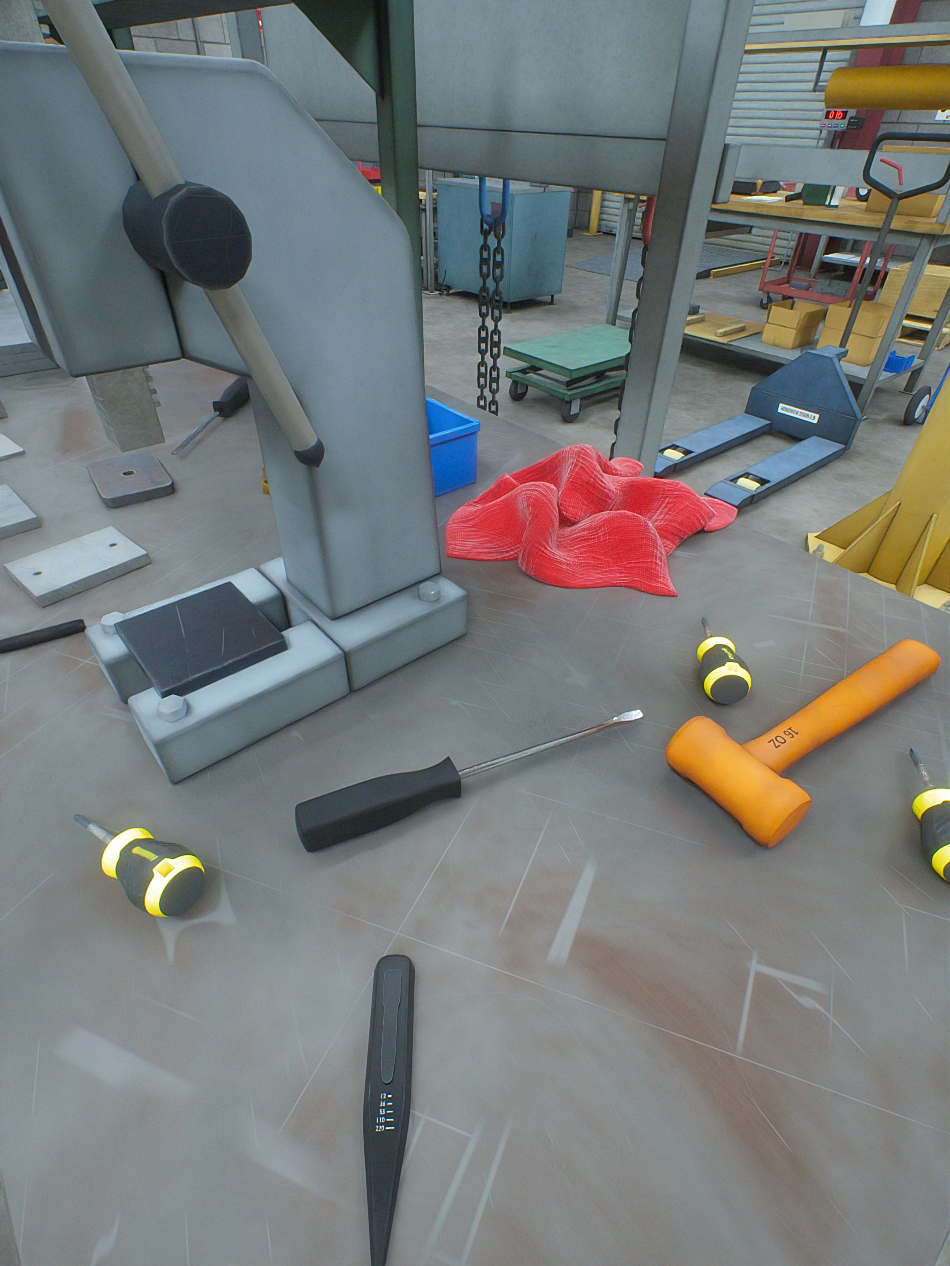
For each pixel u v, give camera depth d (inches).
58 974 13.29
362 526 18.51
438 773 16.44
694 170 29.59
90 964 13.45
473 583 24.57
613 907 14.65
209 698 17.04
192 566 25.04
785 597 24.31
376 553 19.37
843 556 86.56
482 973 13.47
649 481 27.67
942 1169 11.17
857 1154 11.29
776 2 250.28
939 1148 11.39
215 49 220.76
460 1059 12.25
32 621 22.19
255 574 21.58
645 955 13.84
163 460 32.36
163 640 18.10
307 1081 11.93
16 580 23.62
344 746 18.16
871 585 25.06
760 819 15.19
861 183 119.92
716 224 155.31
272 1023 12.66
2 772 17.21
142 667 17.30
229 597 19.75
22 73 9.87
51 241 11.02
